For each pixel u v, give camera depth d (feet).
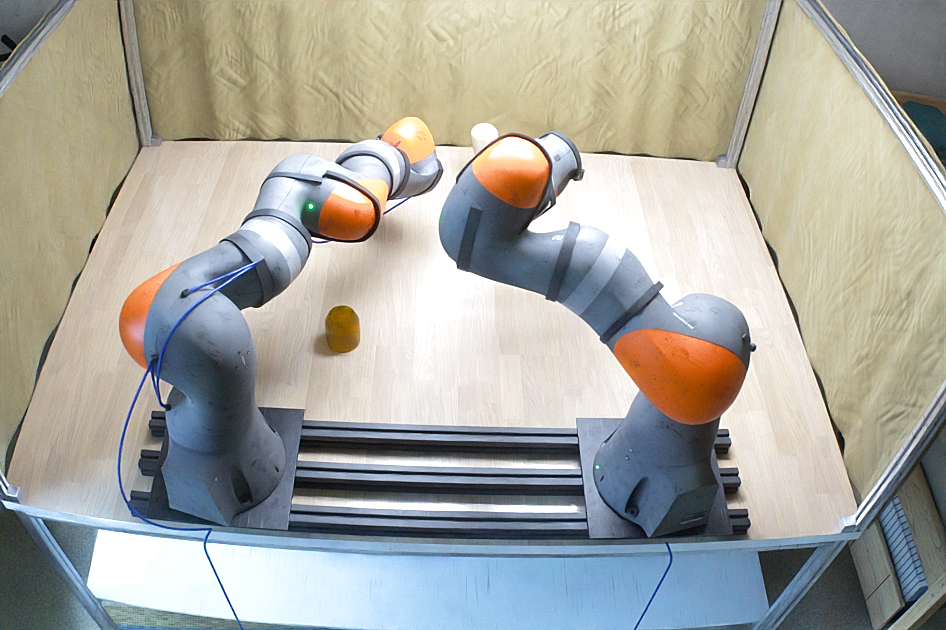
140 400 5.503
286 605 6.291
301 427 5.305
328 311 6.291
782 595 6.073
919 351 4.691
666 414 4.256
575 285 4.209
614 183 7.780
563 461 5.466
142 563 6.372
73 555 7.049
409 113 7.794
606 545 5.025
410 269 6.701
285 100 7.624
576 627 6.376
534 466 5.421
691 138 8.055
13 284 5.167
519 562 6.787
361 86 7.513
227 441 4.498
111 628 6.303
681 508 4.720
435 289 6.556
